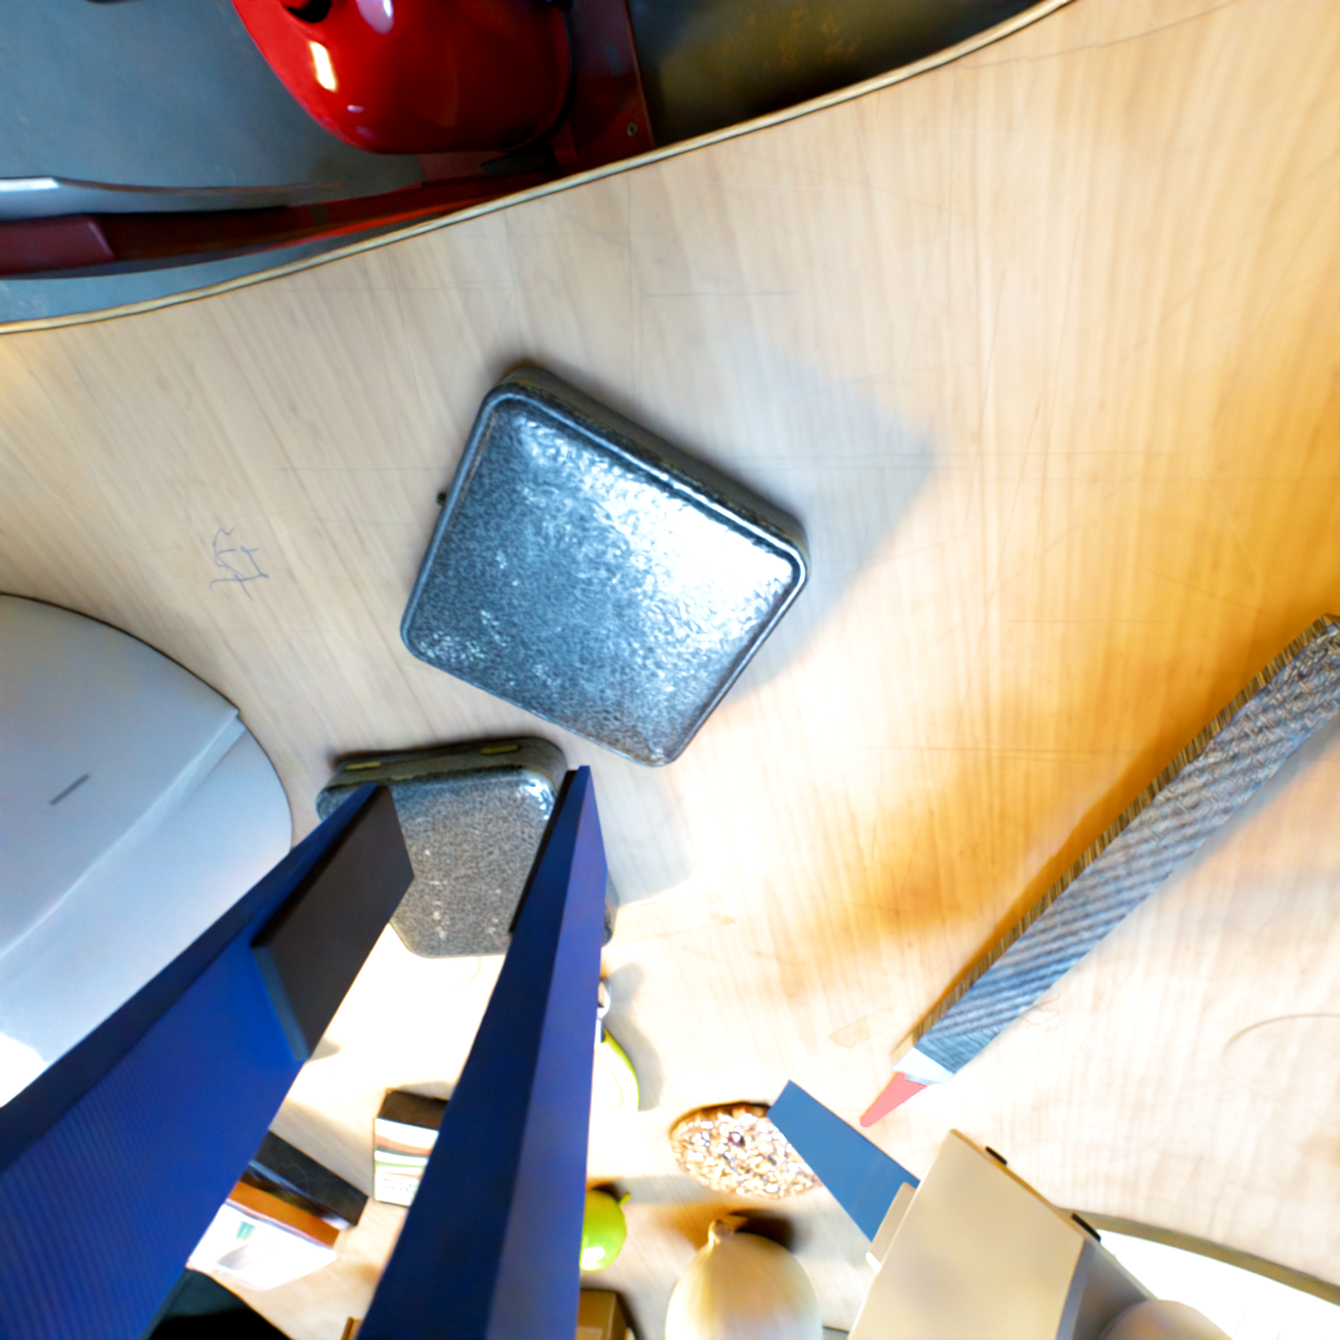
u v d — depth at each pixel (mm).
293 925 82
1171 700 228
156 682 248
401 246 179
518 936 71
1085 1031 324
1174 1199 389
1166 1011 310
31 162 917
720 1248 445
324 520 222
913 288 173
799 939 308
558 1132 61
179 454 214
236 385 201
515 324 186
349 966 93
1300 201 161
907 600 217
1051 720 236
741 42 774
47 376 206
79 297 985
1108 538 201
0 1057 194
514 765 249
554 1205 57
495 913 286
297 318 190
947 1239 196
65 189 221
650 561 196
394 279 183
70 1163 60
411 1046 387
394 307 186
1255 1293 406
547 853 84
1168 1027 316
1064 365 179
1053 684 228
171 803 237
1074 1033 325
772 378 187
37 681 226
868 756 251
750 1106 383
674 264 175
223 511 223
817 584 217
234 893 263
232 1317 3170
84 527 231
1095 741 239
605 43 768
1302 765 236
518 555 199
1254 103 154
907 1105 372
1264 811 248
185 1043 69
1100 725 235
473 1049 59
